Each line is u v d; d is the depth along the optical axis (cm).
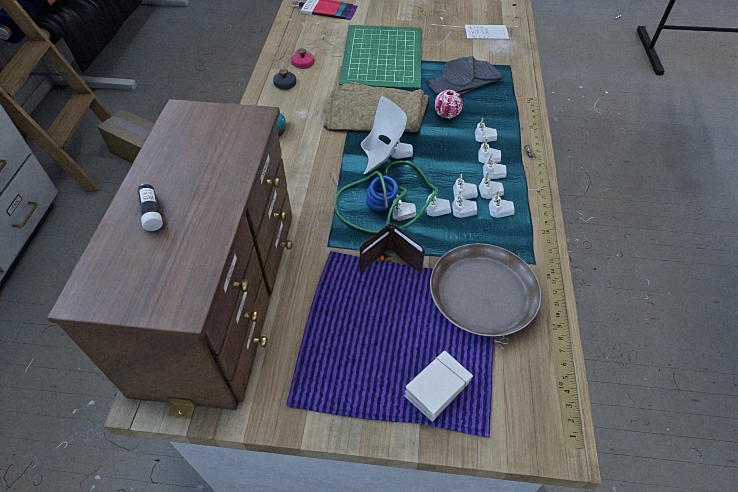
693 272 219.0
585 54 316.1
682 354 196.1
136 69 303.1
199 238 75.2
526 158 126.4
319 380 91.2
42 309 205.6
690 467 171.5
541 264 107.2
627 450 174.6
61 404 182.6
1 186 197.8
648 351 196.7
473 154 126.9
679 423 180.3
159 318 67.2
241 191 80.9
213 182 82.0
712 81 300.6
